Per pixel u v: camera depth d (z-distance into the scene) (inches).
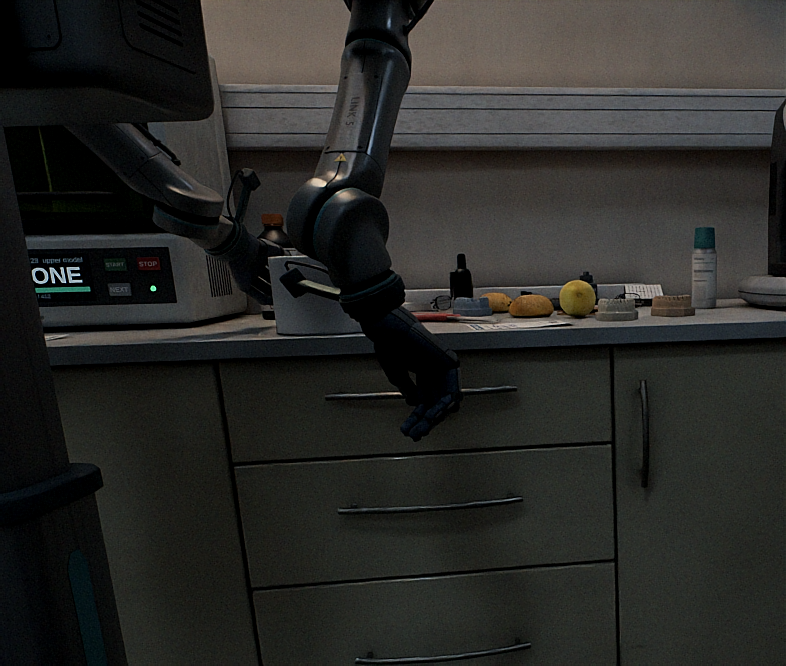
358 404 44.39
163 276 49.66
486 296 56.40
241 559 45.48
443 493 46.39
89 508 22.52
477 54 63.70
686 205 69.18
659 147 66.00
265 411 43.69
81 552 22.16
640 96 64.24
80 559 22.10
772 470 49.33
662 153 67.80
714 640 51.59
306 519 45.49
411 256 66.62
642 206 68.61
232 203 59.92
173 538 44.57
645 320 48.64
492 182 66.21
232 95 59.61
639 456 47.74
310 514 45.46
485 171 65.92
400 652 48.36
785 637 52.38
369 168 30.39
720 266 70.95
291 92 60.22
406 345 32.10
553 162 66.59
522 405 45.87
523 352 45.14
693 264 58.16
